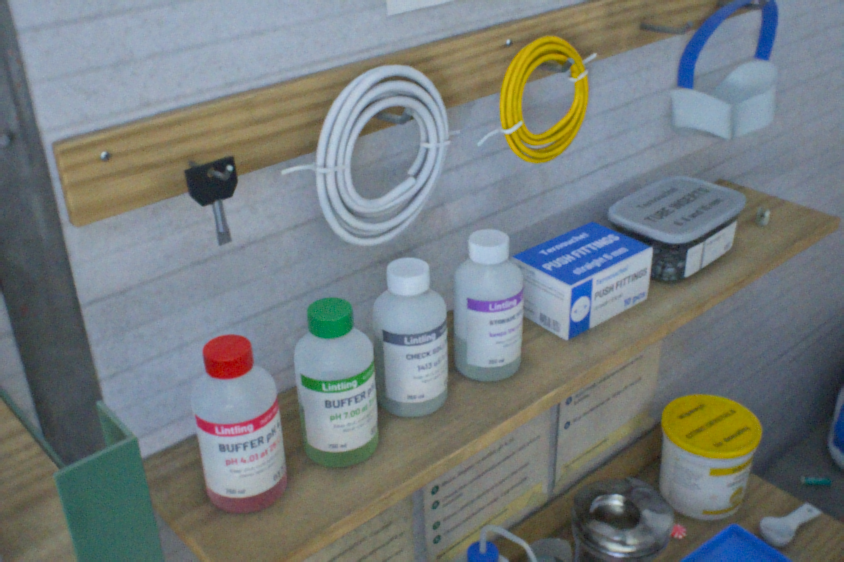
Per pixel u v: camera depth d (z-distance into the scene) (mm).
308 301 824
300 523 694
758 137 1264
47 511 469
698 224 977
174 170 670
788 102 1285
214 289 751
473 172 907
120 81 636
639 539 855
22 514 467
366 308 876
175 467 752
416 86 754
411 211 796
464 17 826
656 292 975
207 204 658
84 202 633
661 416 1374
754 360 1528
